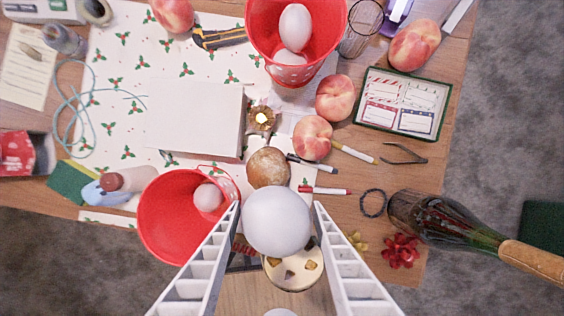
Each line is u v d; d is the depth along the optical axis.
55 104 0.494
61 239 1.303
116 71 0.486
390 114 0.457
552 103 1.157
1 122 0.501
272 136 0.472
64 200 0.498
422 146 0.458
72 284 1.306
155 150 0.485
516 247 0.232
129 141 0.488
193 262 0.117
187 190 0.441
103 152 0.491
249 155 0.476
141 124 0.485
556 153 1.162
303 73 0.365
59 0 0.450
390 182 0.463
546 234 1.040
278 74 0.387
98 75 0.488
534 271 0.212
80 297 1.306
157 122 0.414
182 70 0.478
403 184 0.462
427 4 0.452
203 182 0.478
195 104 0.410
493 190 1.181
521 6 1.154
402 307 1.218
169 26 0.426
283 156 0.434
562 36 1.148
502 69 1.165
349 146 0.466
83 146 0.493
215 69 0.475
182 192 0.426
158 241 0.346
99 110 0.489
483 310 1.197
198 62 0.476
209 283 0.105
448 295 1.204
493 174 1.179
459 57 0.451
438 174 0.458
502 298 1.192
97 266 1.296
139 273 1.285
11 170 0.450
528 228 1.126
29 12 0.463
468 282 1.198
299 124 0.406
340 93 0.393
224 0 0.471
